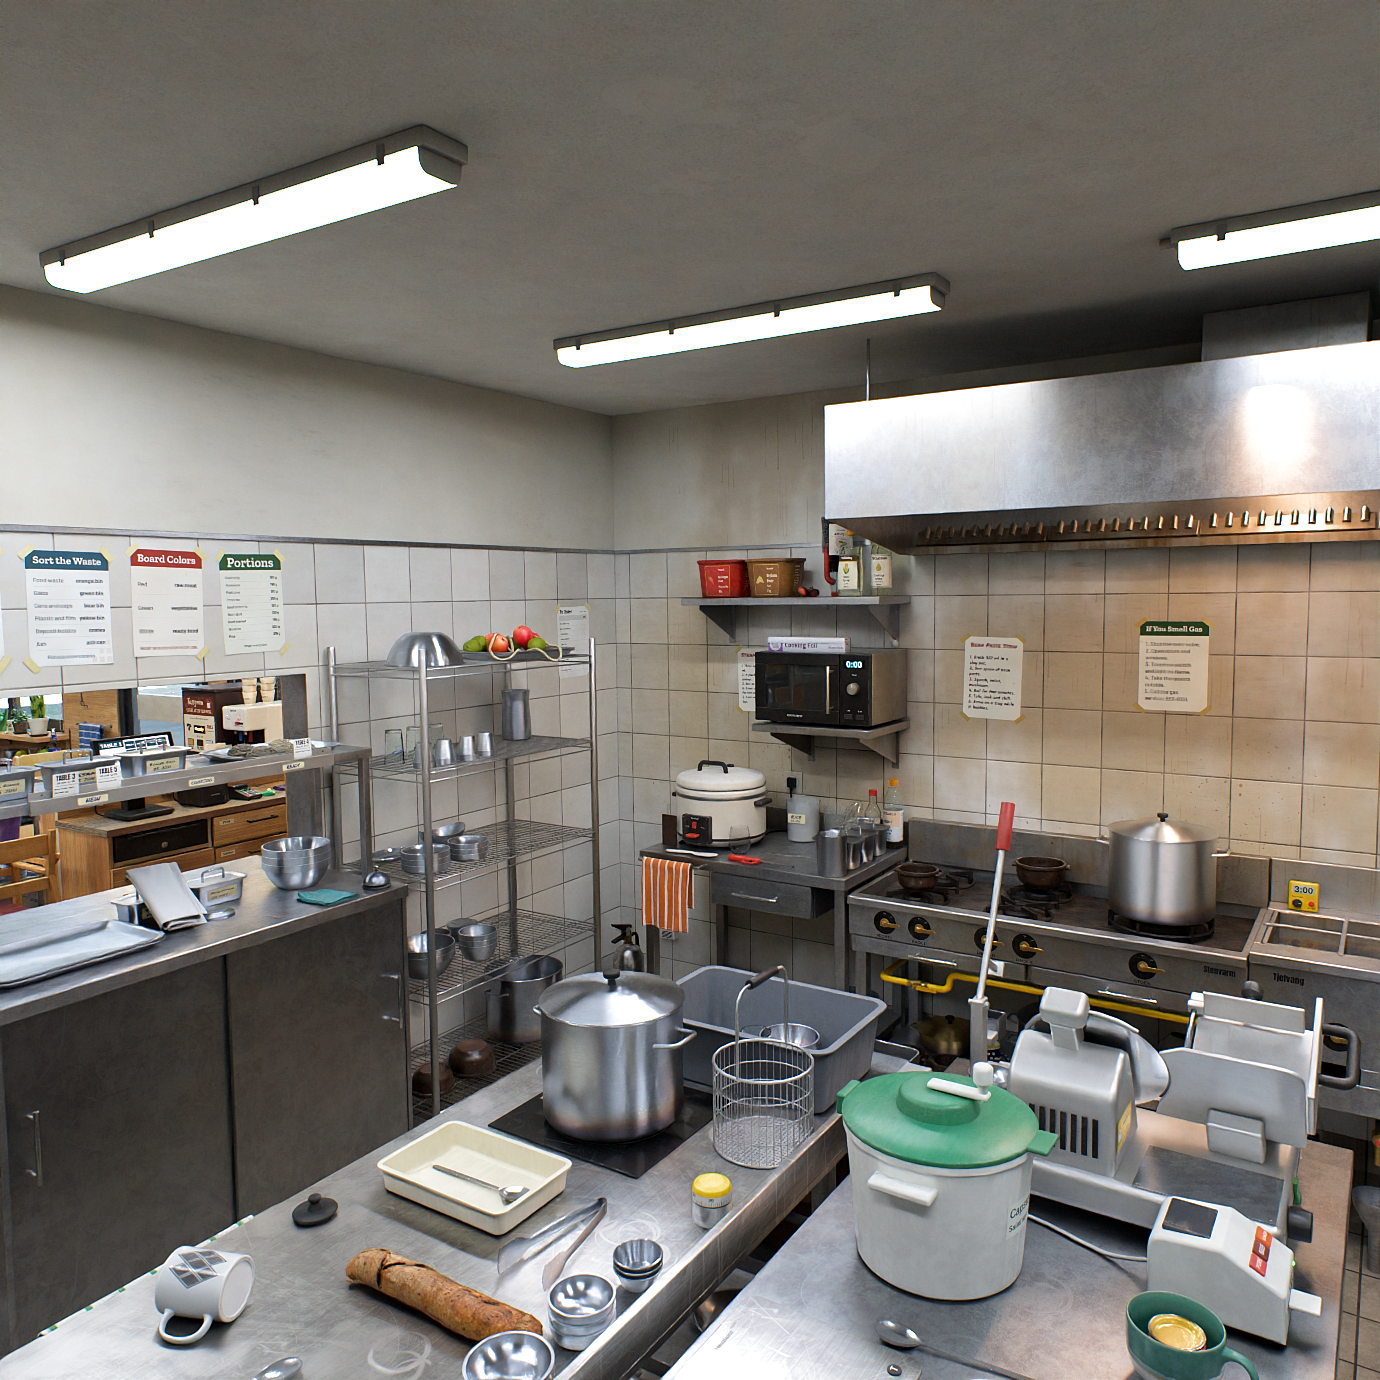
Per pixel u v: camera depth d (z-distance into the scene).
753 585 4.192
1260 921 3.332
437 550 3.932
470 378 3.916
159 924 2.855
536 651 3.772
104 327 2.916
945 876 3.927
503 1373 1.343
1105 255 2.563
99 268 2.362
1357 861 3.363
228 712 5.724
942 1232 1.482
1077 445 2.998
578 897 4.690
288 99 1.713
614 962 4.536
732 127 1.828
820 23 1.500
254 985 2.872
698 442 4.546
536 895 4.458
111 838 4.488
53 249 2.429
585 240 2.400
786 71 1.635
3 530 2.712
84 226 2.291
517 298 2.864
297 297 2.838
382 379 3.703
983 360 3.717
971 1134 1.516
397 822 3.819
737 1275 2.599
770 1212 1.682
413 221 2.269
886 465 3.304
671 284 2.749
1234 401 2.783
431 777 3.946
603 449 4.736
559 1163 1.796
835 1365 1.338
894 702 4.002
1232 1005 1.851
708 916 4.693
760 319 2.943
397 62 1.596
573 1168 1.852
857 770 4.256
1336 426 2.668
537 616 4.401
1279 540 3.341
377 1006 3.224
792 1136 1.943
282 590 3.394
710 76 1.648
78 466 2.870
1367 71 1.674
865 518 3.681
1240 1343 1.417
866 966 3.694
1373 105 1.793
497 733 4.229
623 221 2.281
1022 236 2.415
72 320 2.847
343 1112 3.134
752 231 2.353
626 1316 1.378
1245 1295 1.423
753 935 4.576
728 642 4.533
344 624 3.597
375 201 1.957
